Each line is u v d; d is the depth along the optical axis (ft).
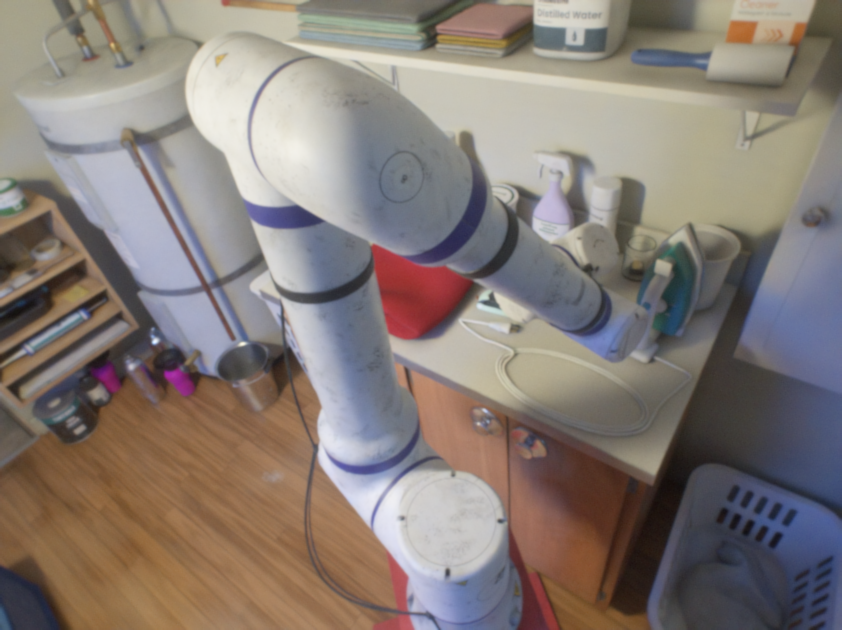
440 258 1.572
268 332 7.668
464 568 2.271
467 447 4.417
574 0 2.915
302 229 1.720
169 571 5.965
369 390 2.307
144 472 6.955
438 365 3.823
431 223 1.416
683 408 3.341
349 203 1.275
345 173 1.221
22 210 6.028
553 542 4.569
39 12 6.072
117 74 5.351
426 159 1.300
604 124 3.964
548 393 3.536
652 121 3.750
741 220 3.814
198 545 6.146
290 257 1.798
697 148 3.686
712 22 3.201
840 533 4.666
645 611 5.164
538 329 3.974
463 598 2.397
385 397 2.408
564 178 4.448
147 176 5.486
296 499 6.427
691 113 3.572
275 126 1.287
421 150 1.284
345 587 5.624
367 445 2.520
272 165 1.344
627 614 5.161
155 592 5.816
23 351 6.575
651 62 2.777
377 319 2.153
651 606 4.402
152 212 5.938
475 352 3.875
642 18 3.399
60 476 7.061
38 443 7.508
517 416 3.500
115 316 7.583
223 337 7.308
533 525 4.595
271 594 5.659
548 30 3.088
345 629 5.334
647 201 4.141
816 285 3.297
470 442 4.329
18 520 6.656
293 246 1.763
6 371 6.501
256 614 5.532
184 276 6.554
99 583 5.961
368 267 1.982
